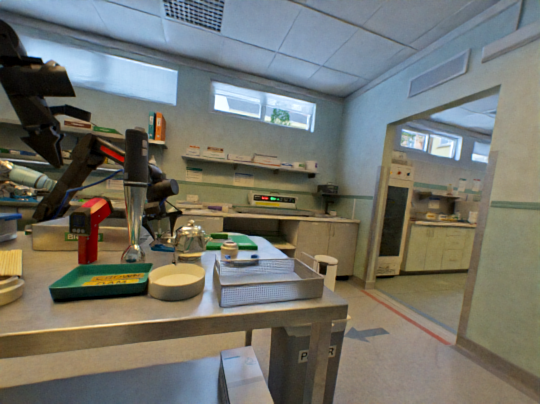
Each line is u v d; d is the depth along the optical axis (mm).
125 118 2382
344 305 466
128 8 1852
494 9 1525
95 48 2236
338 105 3147
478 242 1561
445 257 3337
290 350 890
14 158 1974
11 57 404
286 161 3001
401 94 2244
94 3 1837
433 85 1915
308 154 3090
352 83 2742
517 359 1344
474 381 1314
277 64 2466
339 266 2681
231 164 2749
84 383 897
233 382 804
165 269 516
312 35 1984
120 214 2254
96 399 835
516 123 1408
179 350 1365
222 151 2552
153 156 2380
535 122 1328
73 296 393
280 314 421
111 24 2056
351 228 2672
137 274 516
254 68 2584
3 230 676
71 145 2265
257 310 411
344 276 2821
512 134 1423
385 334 1715
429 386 1250
